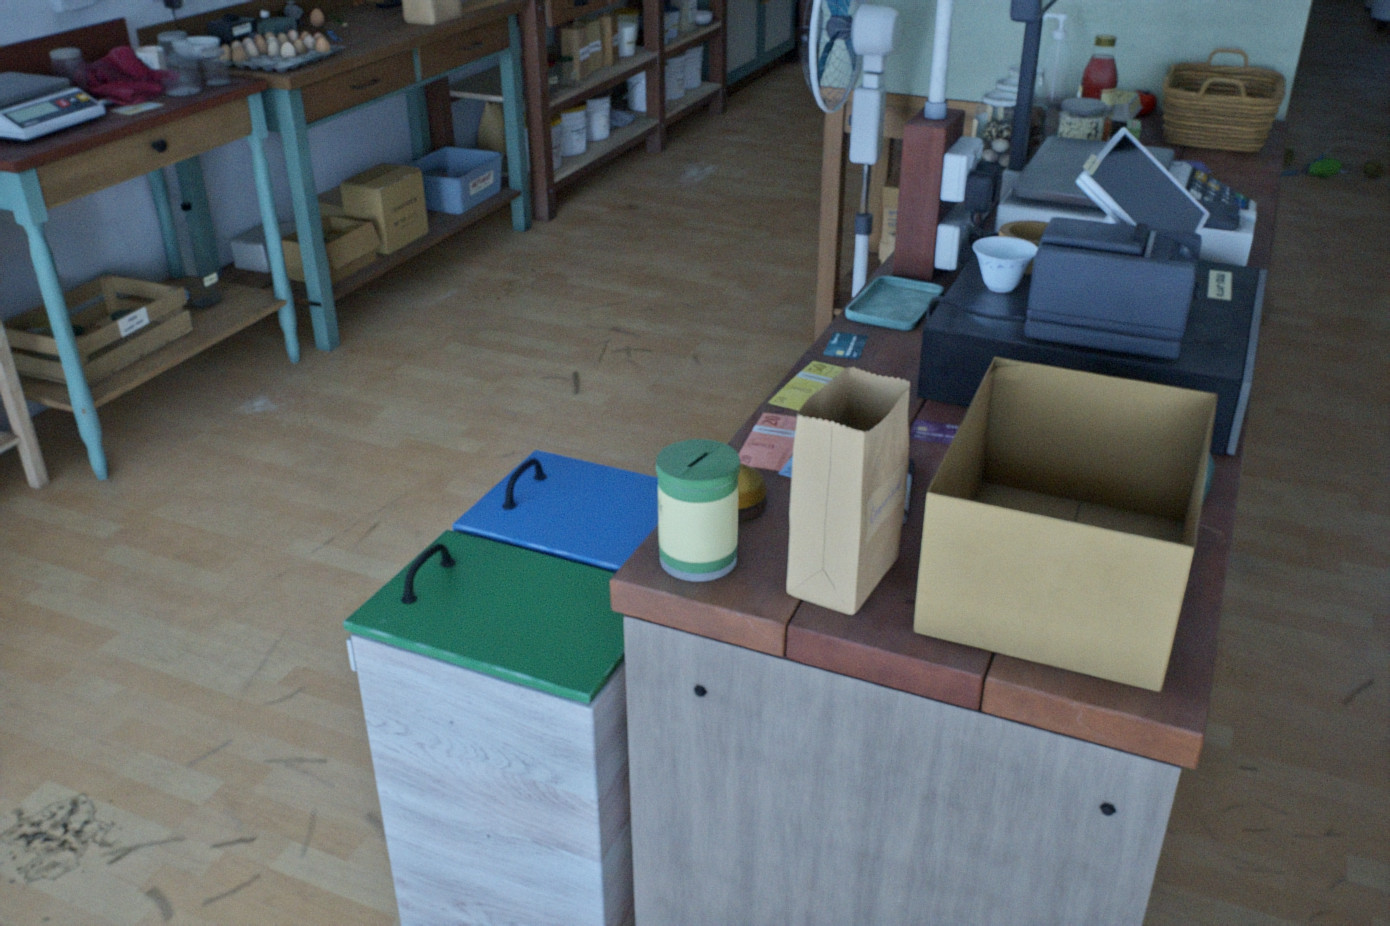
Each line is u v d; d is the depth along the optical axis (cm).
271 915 209.4
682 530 134.9
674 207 519.8
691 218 508.1
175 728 248.6
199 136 336.4
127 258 382.9
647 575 138.7
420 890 182.0
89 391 320.2
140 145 319.1
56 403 322.4
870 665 128.8
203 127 337.0
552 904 170.5
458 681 157.1
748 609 133.3
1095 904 131.2
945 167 202.7
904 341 191.8
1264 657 267.5
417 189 433.7
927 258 210.3
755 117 640.5
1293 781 236.0
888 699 129.9
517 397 371.9
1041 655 124.9
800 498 128.8
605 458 340.7
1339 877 216.2
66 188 301.5
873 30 304.9
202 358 395.0
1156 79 310.4
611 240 486.2
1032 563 120.4
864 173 327.0
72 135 303.8
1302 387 377.3
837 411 134.5
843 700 132.5
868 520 128.1
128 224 380.7
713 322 418.9
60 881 215.6
